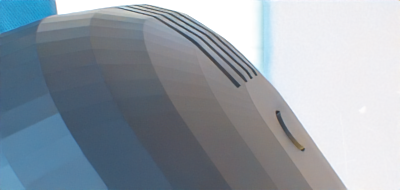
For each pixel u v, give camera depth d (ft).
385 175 1.366
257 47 1.333
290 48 1.324
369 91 1.338
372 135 1.353
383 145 1.356
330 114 1.346
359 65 1.329
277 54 1.326
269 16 1.314
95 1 1.318
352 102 1.342
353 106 1.343
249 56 1.336
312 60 1.327
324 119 1.348
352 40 1.321
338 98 1.340
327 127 1.351
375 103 1.342
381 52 1.326
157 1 1.318
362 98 1.341
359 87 1.337
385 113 1.346
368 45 1.323
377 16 1.315
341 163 1.362
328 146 1.357
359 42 1.322
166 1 1.318
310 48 1.324
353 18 1.315
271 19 1.315
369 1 1.310
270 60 1.329
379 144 1.356
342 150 1.358
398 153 1.359
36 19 2.227
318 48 1.323
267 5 1.311
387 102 1.342
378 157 1.360
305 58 1.327
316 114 1.346
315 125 1.350
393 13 1.314
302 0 1.309
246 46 1.333
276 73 1.333
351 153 1.359
